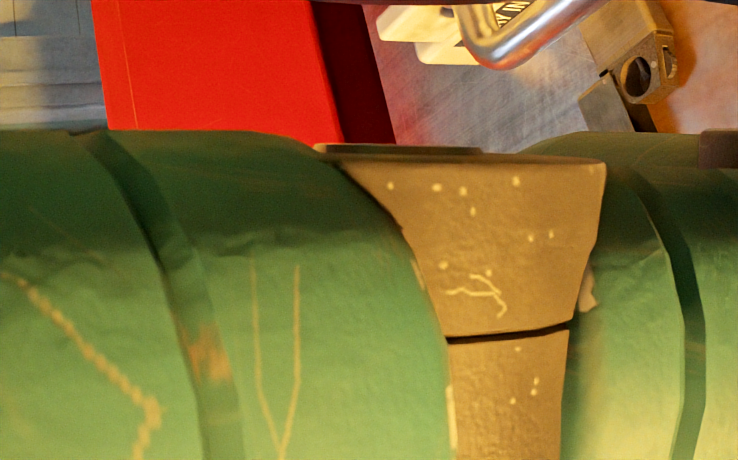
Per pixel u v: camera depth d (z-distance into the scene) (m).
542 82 0.422
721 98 0.329
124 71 0.638
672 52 0.343
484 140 0.467
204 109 0.659
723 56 0.326
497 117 0.455
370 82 0.749
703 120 0.339
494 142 0.459
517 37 0.324
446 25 0.391
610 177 0.051
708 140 0.070
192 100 0.656
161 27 0.663
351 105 0.738
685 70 0.344
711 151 0.069
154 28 0.660
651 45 0.339
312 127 0.700
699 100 0.338
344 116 0.733
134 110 0.631
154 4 0.667
